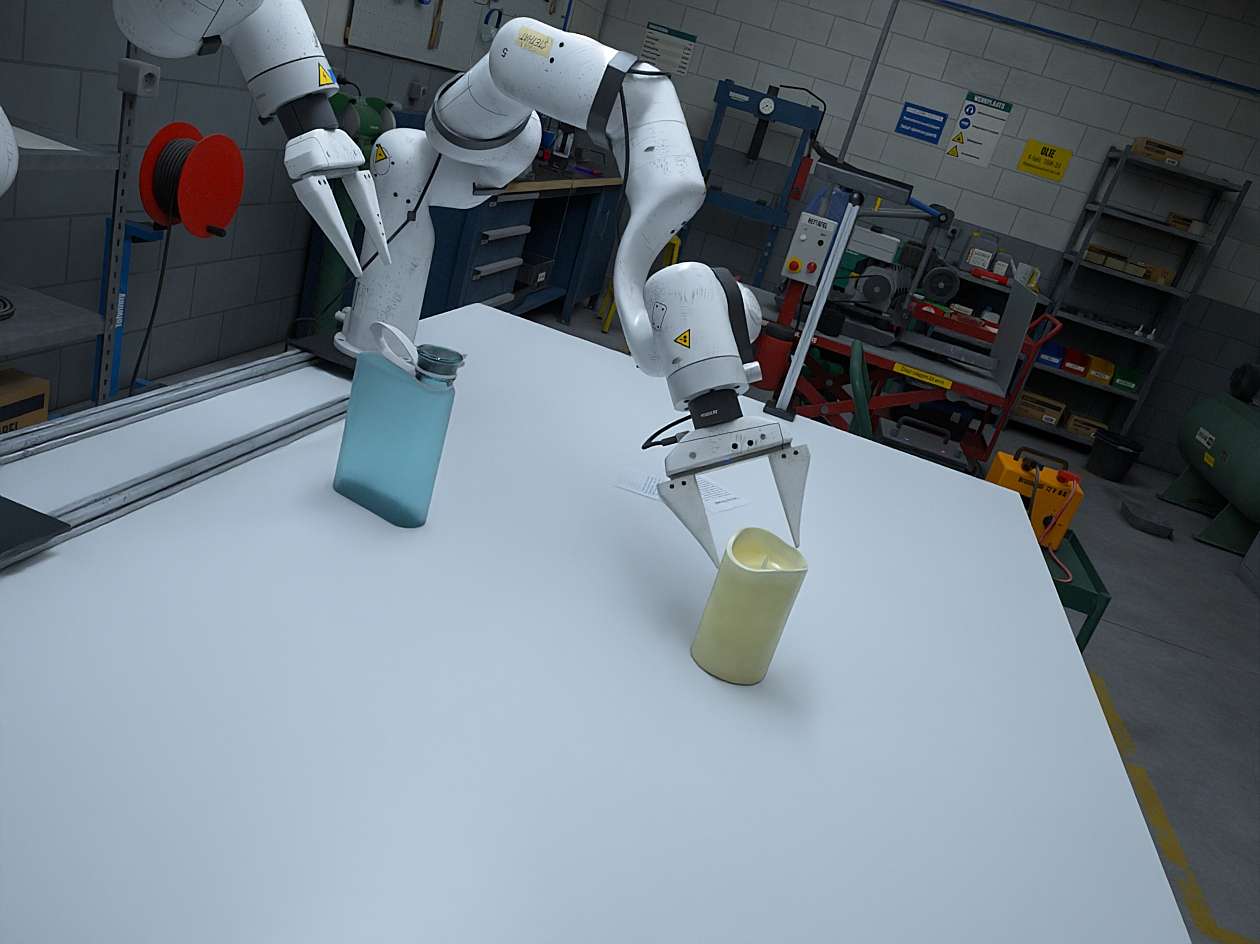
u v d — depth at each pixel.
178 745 0.640
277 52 0.853
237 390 1.210
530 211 4.469
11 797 0.565
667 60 6.856
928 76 6.528
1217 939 2.227
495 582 0.954
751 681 0.910
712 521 1.258
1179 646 3.864
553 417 1.456
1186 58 6.176
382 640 0.812
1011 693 1.051
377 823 0.627
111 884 0.532
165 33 0.802
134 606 0.760
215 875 0.556
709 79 6.836
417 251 1.334
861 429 2.188
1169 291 6.190
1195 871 2.453
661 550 1.132
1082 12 6.225
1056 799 0.882
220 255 3.527
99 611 0.742
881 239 4.286
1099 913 0.751
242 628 0.773
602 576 1.030
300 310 4.153
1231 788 2.907
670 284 0.931
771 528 1.294
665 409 1.660
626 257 1.034
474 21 4.833
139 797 0.592
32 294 2.416
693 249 7.212
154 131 2.988
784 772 0.802
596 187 5.473
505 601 0.926
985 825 0.814
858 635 1.074
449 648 0.829
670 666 0.903
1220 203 6.374
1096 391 6.889
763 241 7.084
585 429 1.447
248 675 0.723
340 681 0.747
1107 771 0.955
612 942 0.593
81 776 0.594
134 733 0.638
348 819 0.623
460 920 0.576
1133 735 3.043
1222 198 6.363
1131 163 6.365
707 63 6.808
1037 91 6.413
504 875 0.617
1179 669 3.644
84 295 2.943
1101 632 3.763
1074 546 2.525
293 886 0.564
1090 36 6.255
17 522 0.772
